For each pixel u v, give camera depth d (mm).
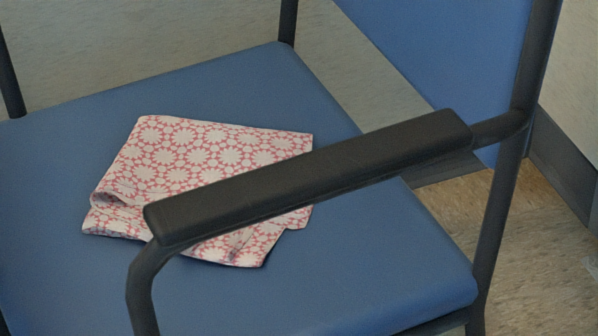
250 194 970
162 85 1455
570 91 1893
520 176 2026
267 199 967
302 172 988
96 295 1207
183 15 1644
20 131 1397
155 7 1619
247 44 1714
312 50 1764
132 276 979
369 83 1844
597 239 1911
